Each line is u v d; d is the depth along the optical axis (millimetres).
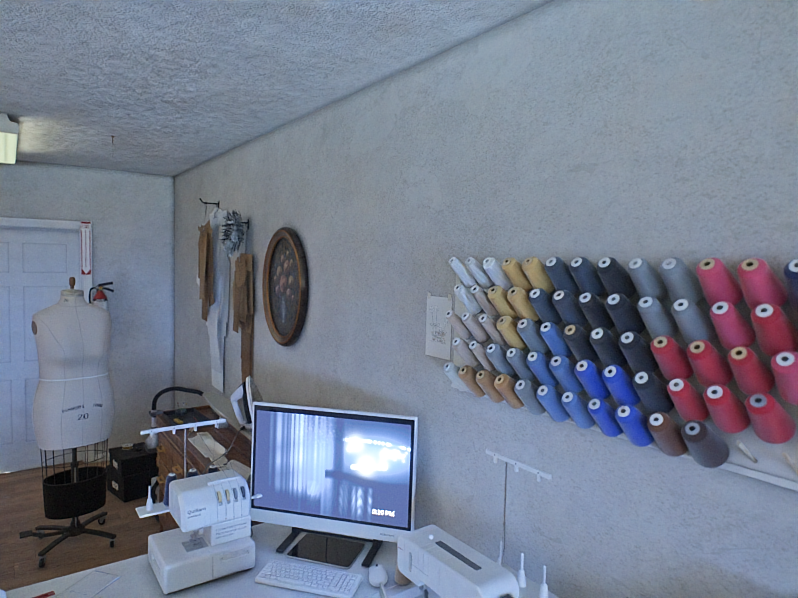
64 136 3476
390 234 2232
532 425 1641
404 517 1960
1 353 4491
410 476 1954
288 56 2021
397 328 2203
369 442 1990
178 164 4425
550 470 1589
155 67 2171
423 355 2068
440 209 1972
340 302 2577
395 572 1854
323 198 2697
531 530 1652
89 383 3307
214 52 1999
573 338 1368
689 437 1136
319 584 1798
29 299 4577
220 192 3990
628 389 1291
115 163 4446
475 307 1746
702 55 1224
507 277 1631
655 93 1314
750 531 1161
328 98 2533
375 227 2322
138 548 3431
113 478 4190
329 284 2662
